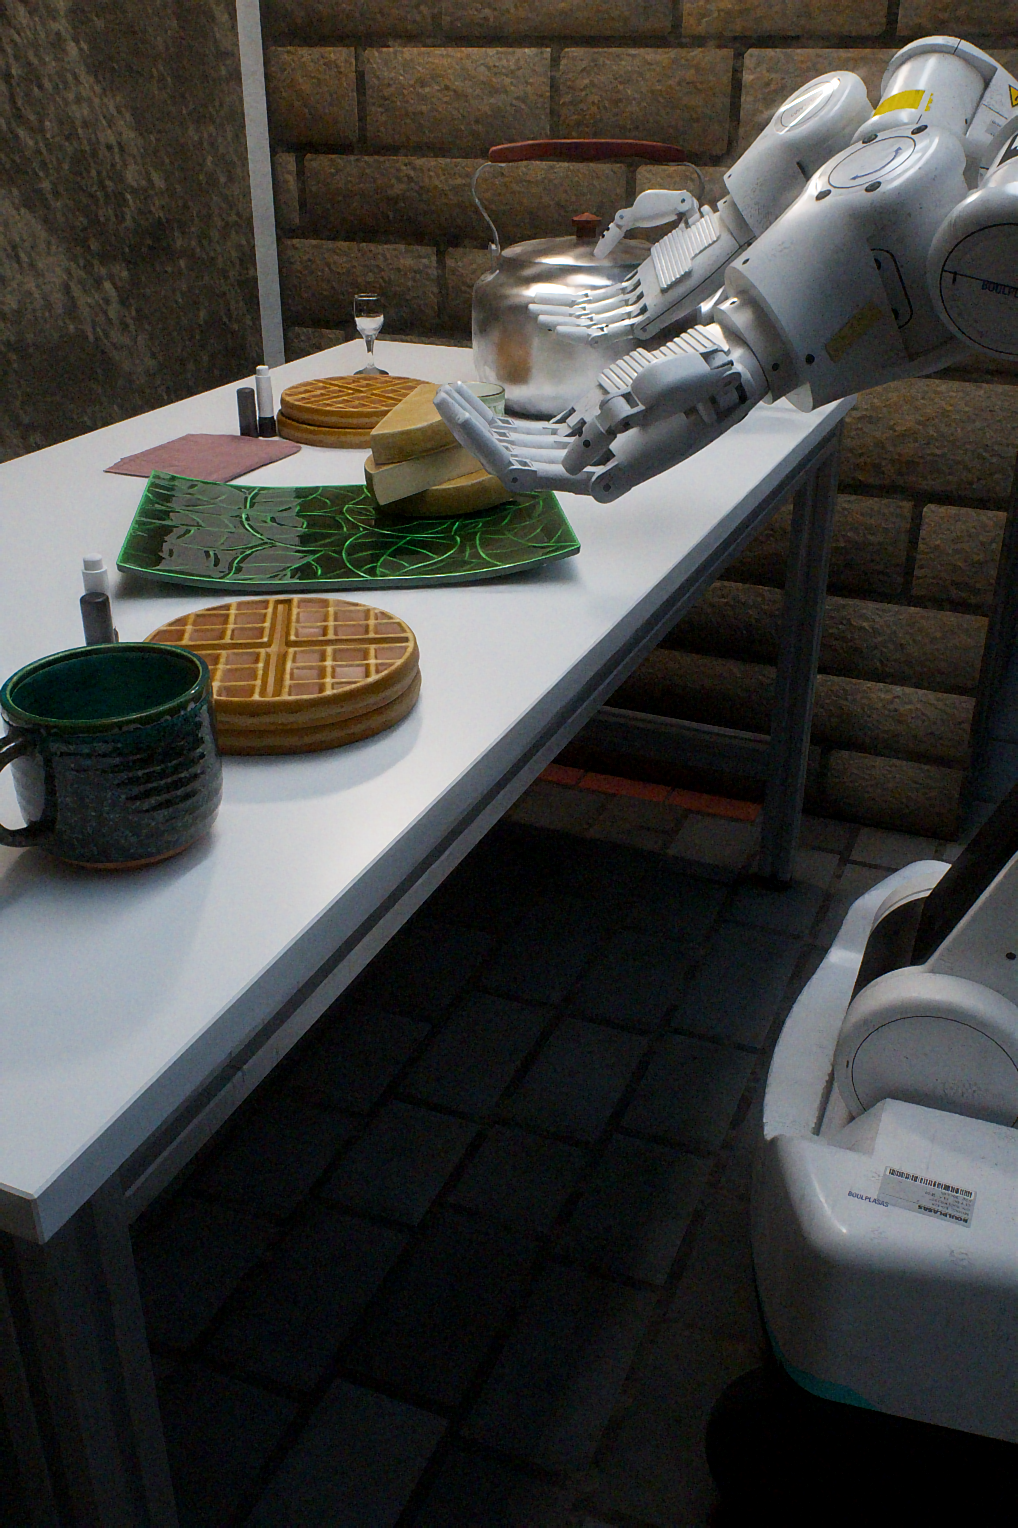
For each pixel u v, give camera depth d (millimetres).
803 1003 1261
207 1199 1489
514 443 680
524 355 1509
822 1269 952
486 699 894
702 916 1966
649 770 2307
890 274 648
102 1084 563
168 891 691
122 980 626
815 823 2201
